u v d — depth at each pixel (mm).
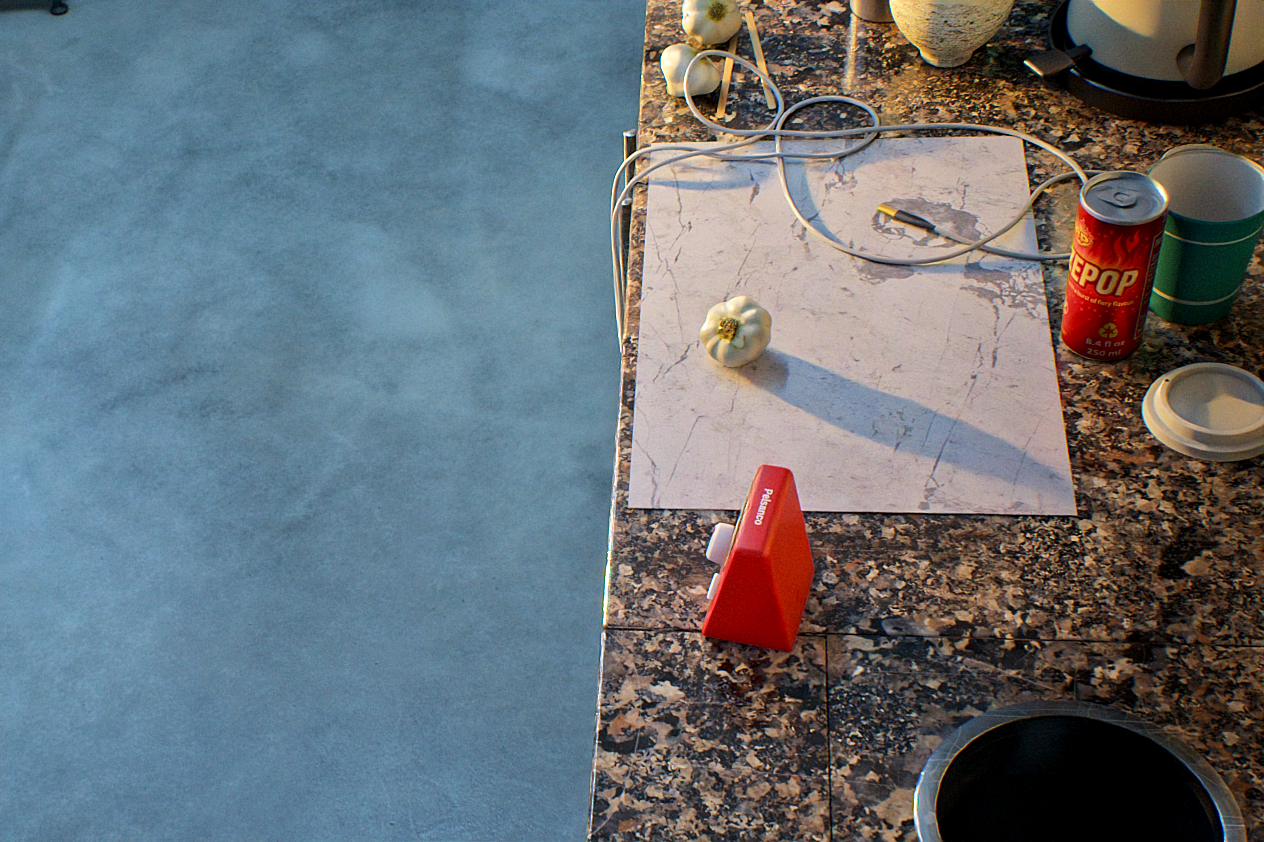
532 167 3097
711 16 1685
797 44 1688
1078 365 1378
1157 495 1287
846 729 1193
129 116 3346
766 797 1167
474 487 2632
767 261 1496
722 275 1492
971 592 1252
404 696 2403
